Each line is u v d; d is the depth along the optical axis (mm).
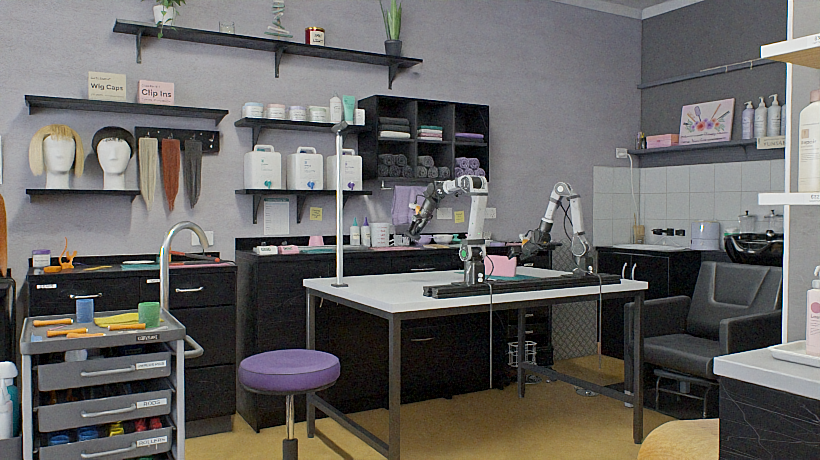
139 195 3288
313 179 3470
